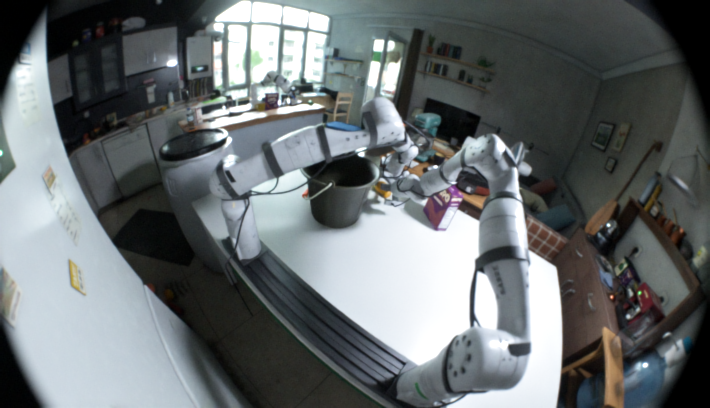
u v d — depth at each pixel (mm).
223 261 1129
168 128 1836
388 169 906
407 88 3240
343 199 750
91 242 245
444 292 674
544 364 417
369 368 424
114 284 286
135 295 381
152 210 1682
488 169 400
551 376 373
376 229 899
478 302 644
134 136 1501
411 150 741
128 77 1338
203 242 1085
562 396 516
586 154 1598
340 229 870
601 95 1246
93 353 104
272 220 854
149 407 141
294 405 779
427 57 2807
